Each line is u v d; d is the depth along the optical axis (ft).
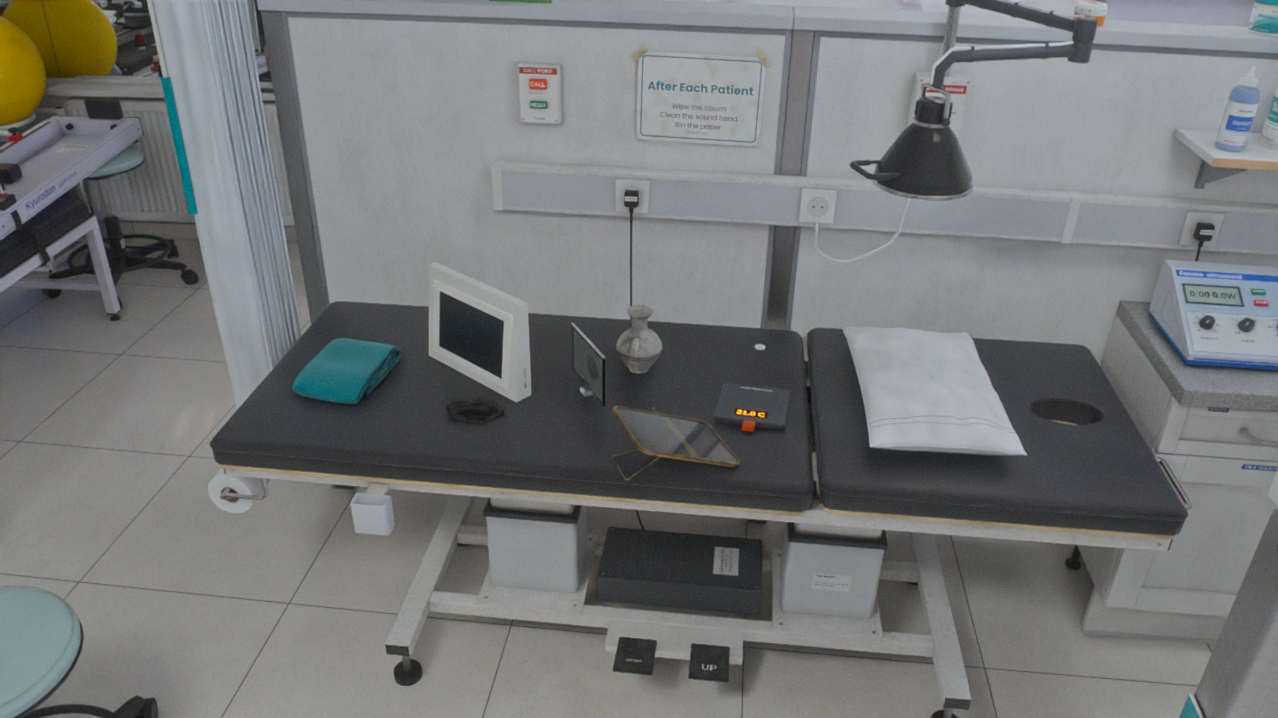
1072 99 7.286
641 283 8.417
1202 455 7.088
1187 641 8.206
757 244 8.127
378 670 7.803
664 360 7.570
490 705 7.521
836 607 7.680
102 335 12.628
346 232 8.485
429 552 8.348
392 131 7.993
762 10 7.353
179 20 6.795
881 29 7.147
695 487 6.224
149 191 14.755
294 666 7.819
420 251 8.497
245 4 7.383
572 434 6.648
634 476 6.264
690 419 6.688
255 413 6.793
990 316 8.212
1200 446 7.054
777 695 7.657
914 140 5.837
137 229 15.452
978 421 6.342
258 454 6.490
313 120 8.019
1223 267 7.343
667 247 8.228
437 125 7.927
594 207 7.950
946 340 7.225
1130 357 7.696
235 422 6.697
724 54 7.409
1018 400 7.057
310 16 7.597
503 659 7.934
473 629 8.219
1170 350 7.237
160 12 6.800
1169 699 7.663
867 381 6.839
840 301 8.296
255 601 8.451
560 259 8.389
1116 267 7.882
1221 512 7.337
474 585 8.687
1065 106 7.316
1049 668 7.937
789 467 6.354
